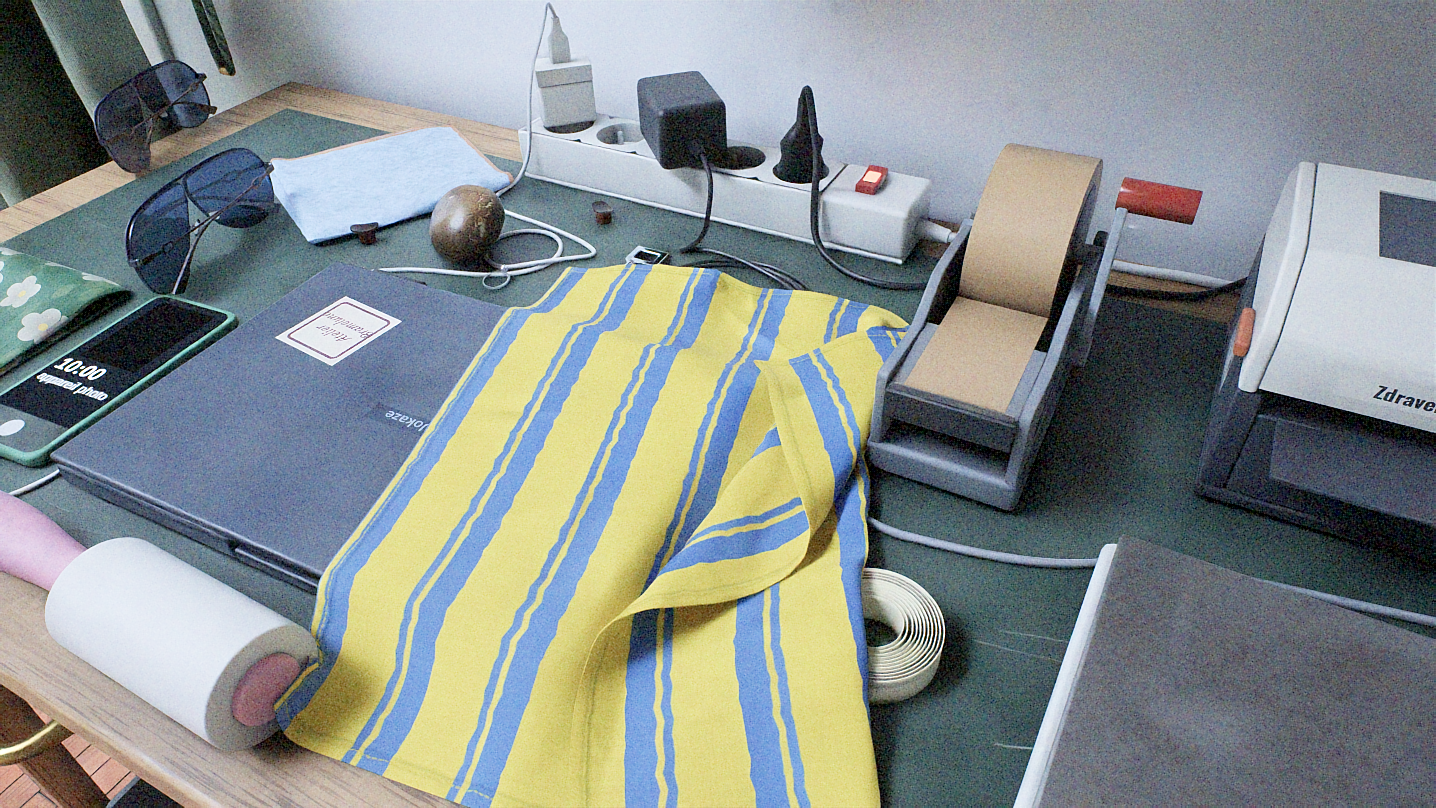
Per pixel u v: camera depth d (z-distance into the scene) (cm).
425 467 46.6
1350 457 40.1
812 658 37.6
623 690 38.6
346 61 92.1
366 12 87.1
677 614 41.7
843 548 43.5
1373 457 40.0
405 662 39.5
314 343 55.2
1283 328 40.0
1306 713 33.0
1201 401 52.2
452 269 65.5
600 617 39.6
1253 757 31.8
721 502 45.2
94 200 75.4
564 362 52.8
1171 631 35.8
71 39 76.7
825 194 63.9
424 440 48.1
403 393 51.4
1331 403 40.4
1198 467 47.4
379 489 45.7
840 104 69.7
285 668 37.1
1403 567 42.9
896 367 45.5
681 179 68.7
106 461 47.9
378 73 91.0
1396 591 41.9
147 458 48.0
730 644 39.0
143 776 38.8
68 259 68.3
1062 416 51.6
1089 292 51.5
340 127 85.0
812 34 67.5
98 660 37.4
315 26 91.3
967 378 44.9
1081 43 59.3
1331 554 43.6
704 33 71.6
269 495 45.6
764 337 57.5
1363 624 35.8
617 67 77.2
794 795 35.2
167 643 35.9
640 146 70.6
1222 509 46.0
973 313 49.0
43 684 40.5
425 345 54.8
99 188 77.1
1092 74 60.1
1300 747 32.0
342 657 40.5
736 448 47.8
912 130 68.1
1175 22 56.2
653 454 46.7
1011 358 46.0
